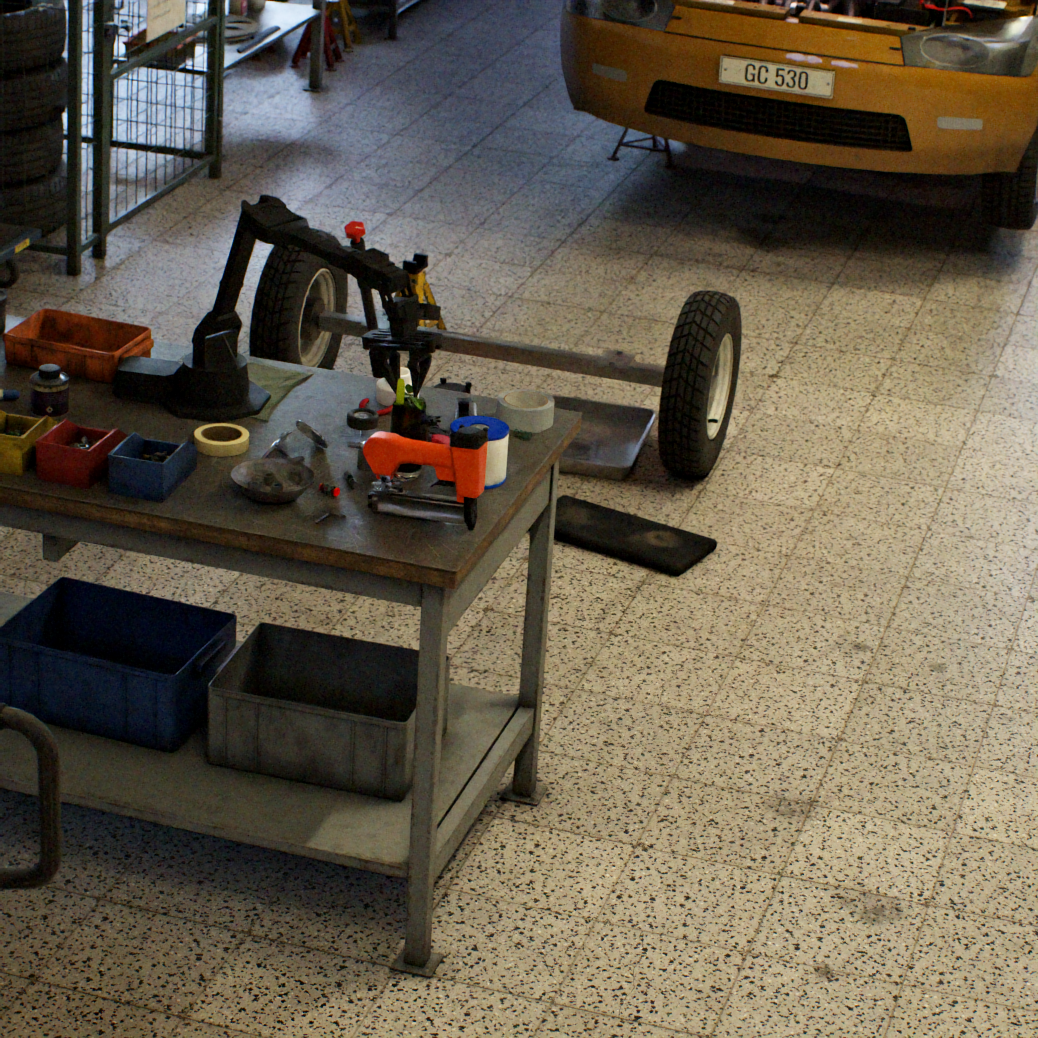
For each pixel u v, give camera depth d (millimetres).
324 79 10574
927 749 5914
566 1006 4938
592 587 6555
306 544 4701
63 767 5183
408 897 4960
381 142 9833
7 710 3324
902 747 5916
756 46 8350
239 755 5202
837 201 9528
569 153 9849
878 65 8285
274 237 4963
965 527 7018
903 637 6410
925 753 5897
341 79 10588
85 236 8691
